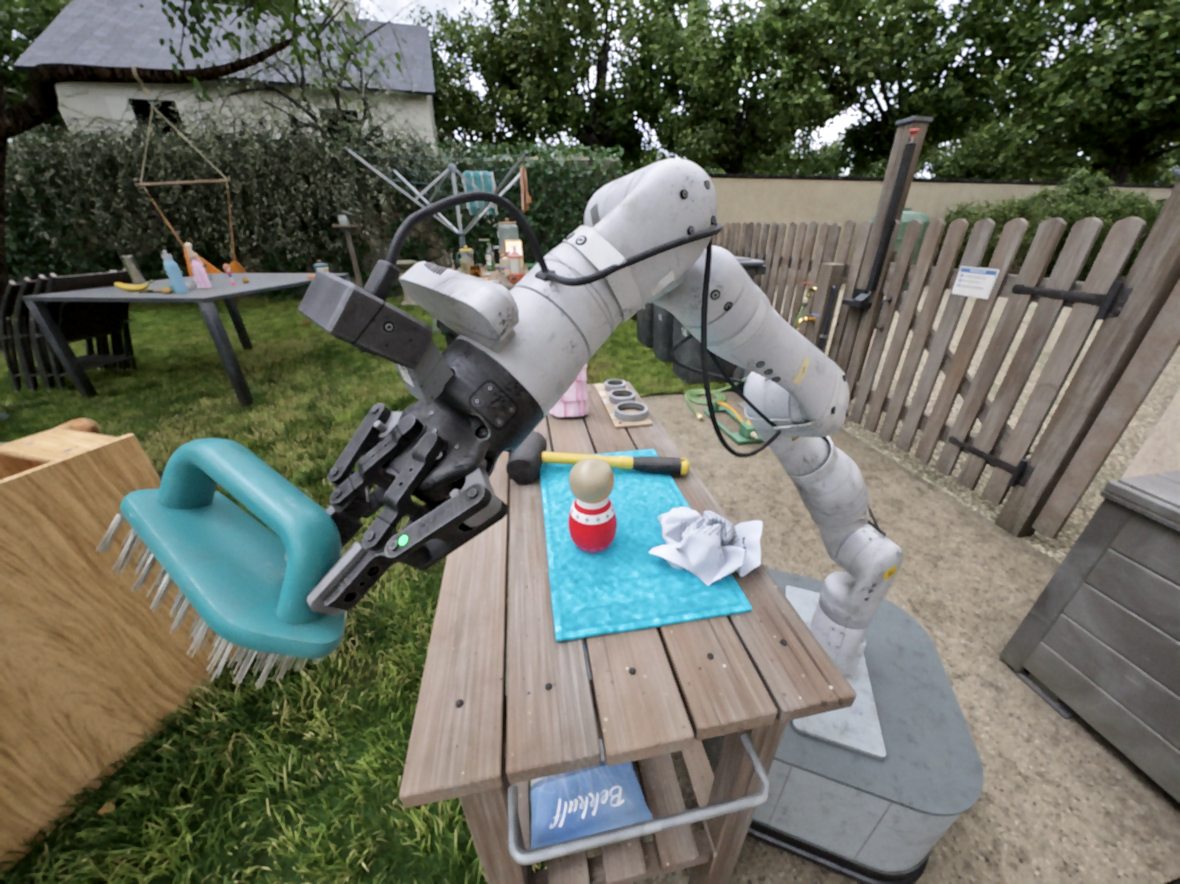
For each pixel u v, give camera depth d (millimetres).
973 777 678
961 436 1813
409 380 221
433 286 210
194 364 3690
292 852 820
